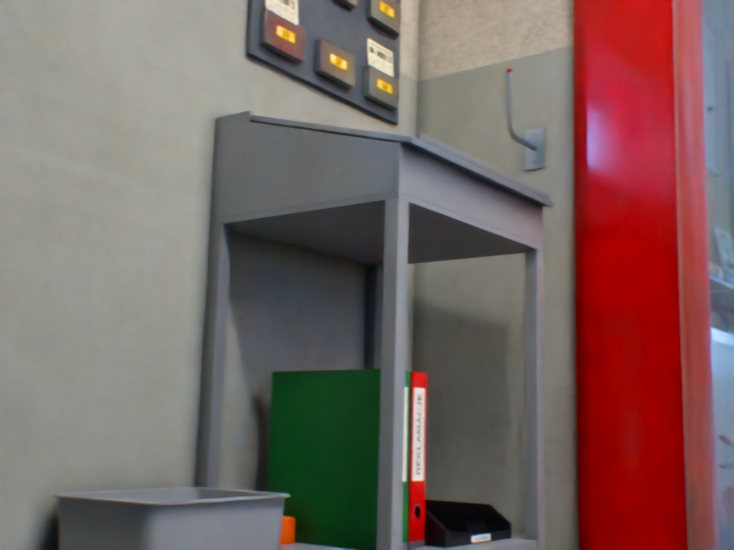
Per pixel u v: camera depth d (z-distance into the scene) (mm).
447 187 1778
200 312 1865
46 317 1585
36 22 1614
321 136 1768
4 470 1504
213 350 1846
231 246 1948
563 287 2239
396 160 1660
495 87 2429
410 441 1791
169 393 1786
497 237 1954
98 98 1705
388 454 1579
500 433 2276
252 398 1964
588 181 2226
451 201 1786
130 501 1417
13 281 1541
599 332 2156
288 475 1852
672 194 2107
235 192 1876
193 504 1455
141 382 1734
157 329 1774
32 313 1564
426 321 2443
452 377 2375
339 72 2242
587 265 2196
